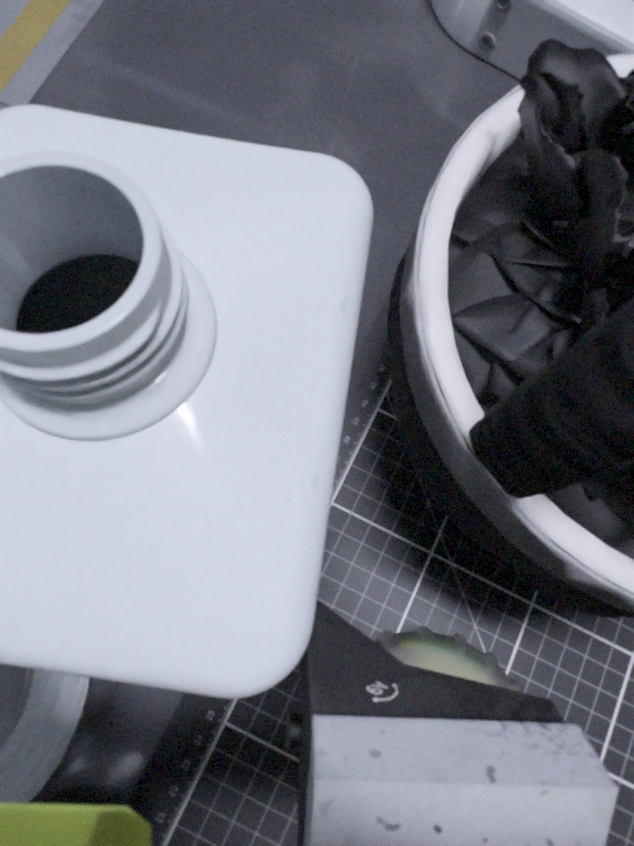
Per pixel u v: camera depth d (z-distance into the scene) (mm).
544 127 180
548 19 307
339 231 98
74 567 81
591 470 112
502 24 321
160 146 103
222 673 81
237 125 318
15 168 66
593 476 113
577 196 151
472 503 174
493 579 268
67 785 233
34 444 79
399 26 346
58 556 80
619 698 260
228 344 85
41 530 80
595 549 149
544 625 265
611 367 93
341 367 95
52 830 50
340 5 345
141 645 81
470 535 210
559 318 162
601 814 74
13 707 238
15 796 190
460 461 160
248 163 102
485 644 261
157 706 244
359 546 266
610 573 148
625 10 300
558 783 74
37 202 71
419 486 275
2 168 66
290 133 320
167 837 230
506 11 314
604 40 302
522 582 269
